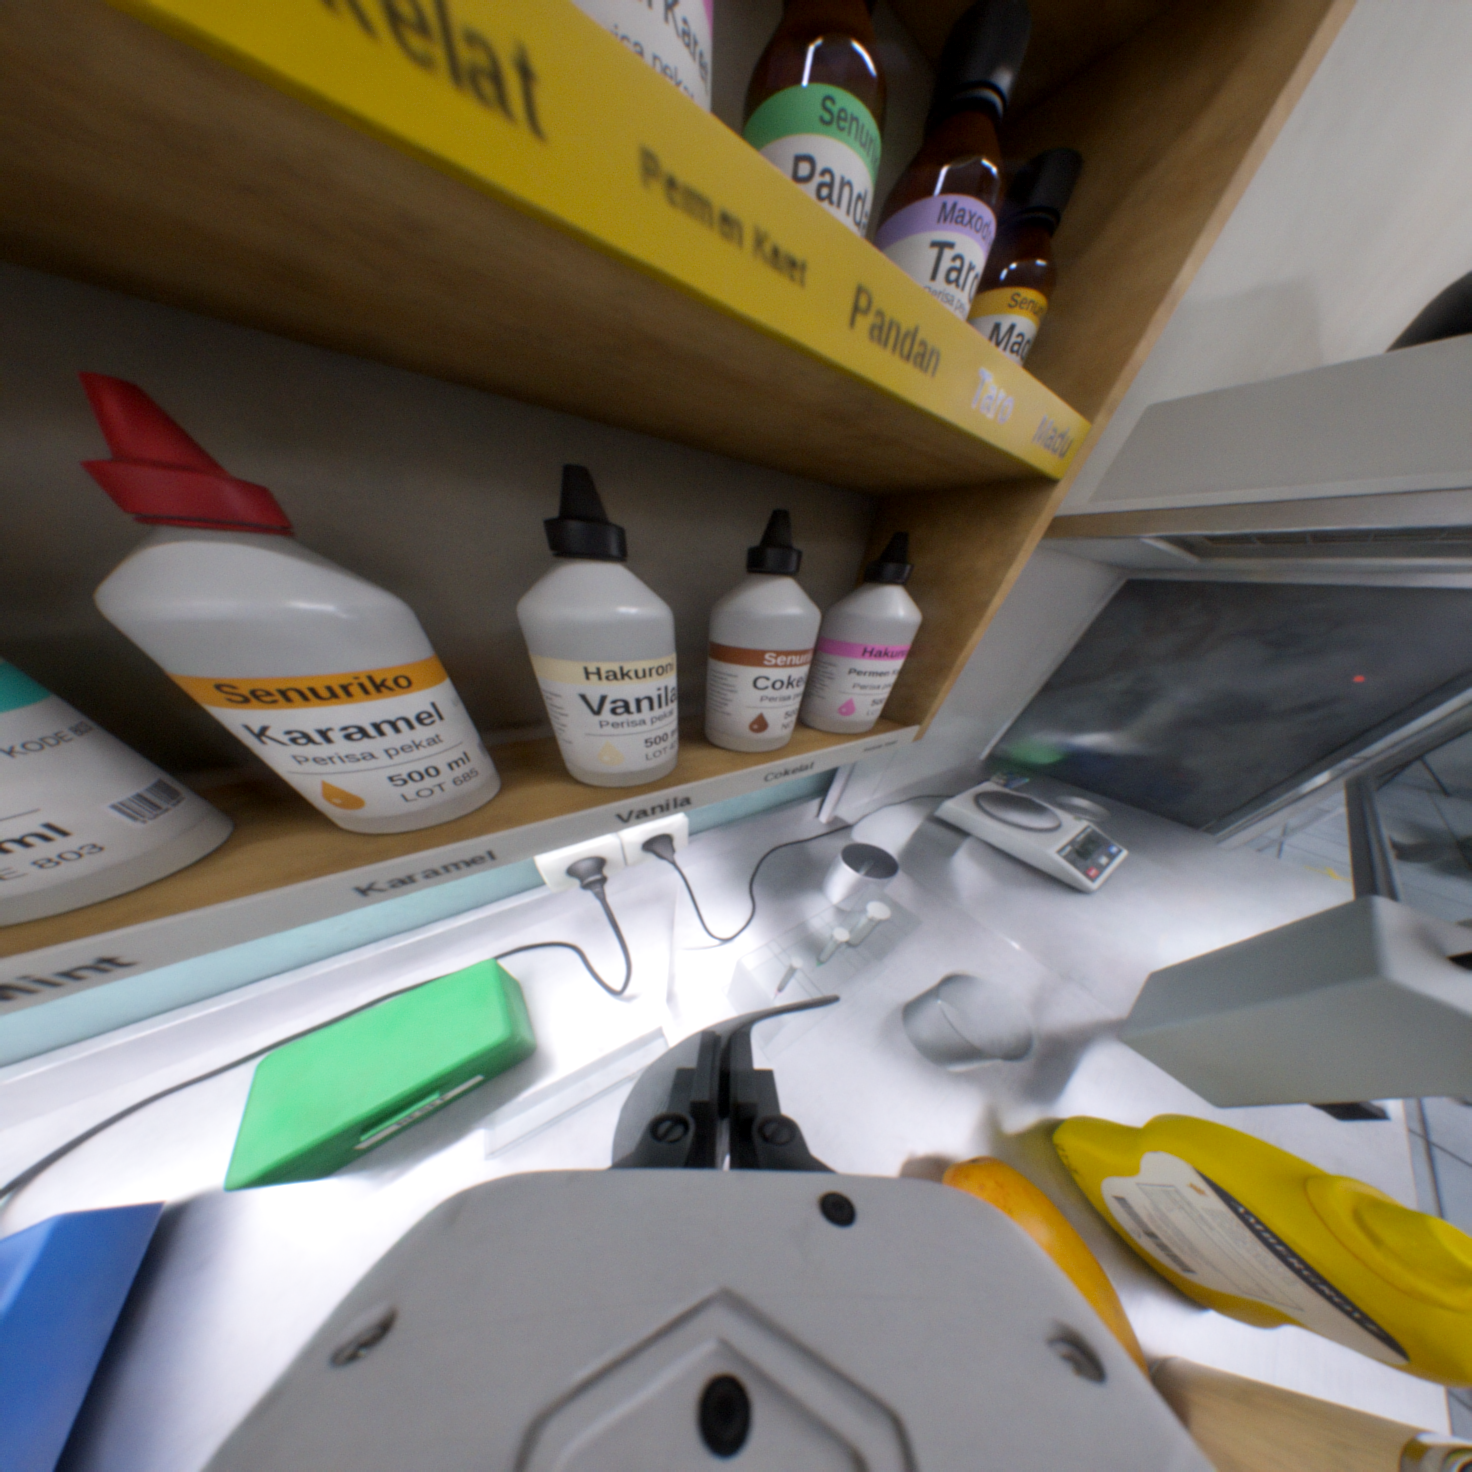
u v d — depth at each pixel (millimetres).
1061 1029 350
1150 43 149
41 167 74
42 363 111
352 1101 223
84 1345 175
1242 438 252
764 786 260
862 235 130
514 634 223
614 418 176
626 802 196
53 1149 243
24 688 111
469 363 136
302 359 131
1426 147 375
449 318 111
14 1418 153
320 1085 229
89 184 76
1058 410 175
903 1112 287
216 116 63
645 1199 57
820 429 172
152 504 95
